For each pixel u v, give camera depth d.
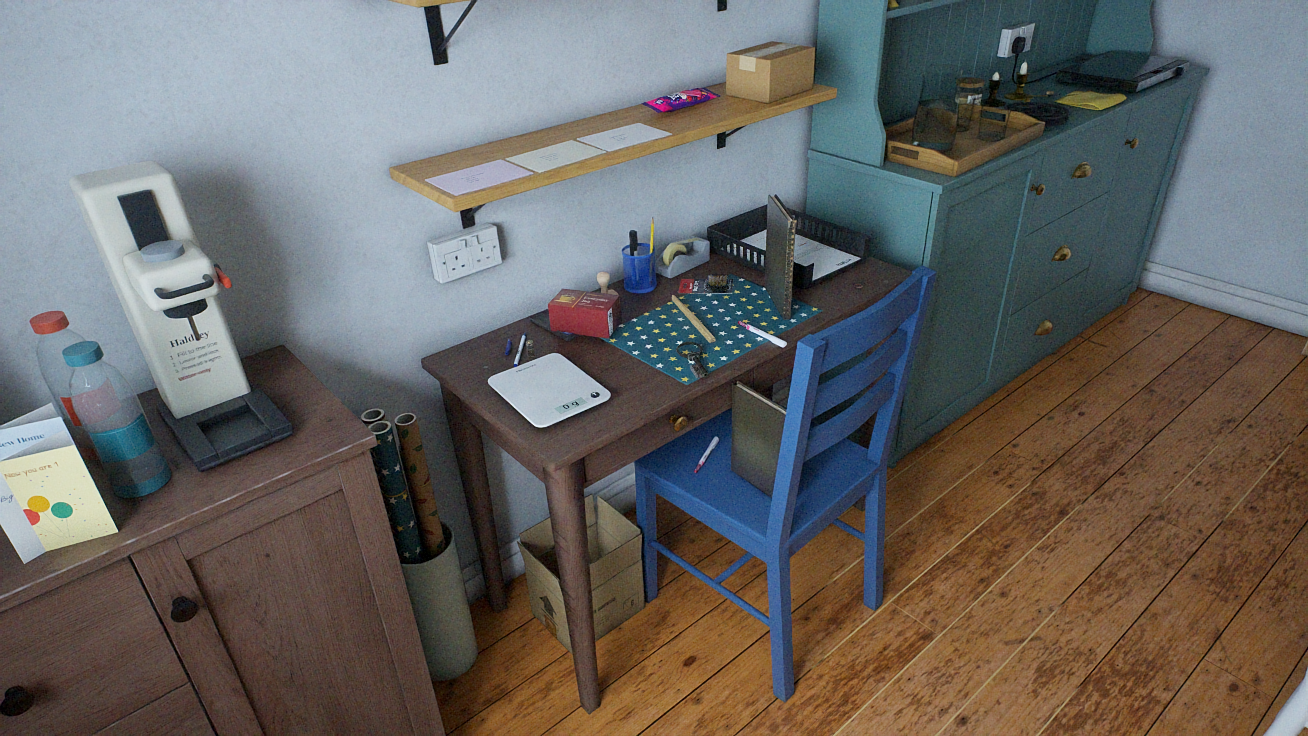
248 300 1.542
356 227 1.622
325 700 1.501
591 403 1.605
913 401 2.495
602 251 2.058
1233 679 1.956
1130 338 3.252
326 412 1.391
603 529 2.188
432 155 1.669
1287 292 3.218
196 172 1.408
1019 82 2.744
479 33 1.638
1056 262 2.797
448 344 1.864
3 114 1.223
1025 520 2.414
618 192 2.020
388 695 1.598
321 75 1.478
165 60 1.322
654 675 2.002
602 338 1.853
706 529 2.421
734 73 1.956
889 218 2.280
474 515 2.005
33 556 1.124
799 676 1.987
